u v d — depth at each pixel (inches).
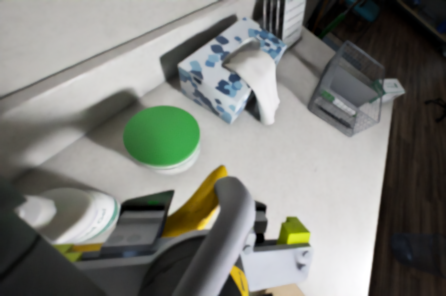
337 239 13.98
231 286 2.95
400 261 54.99
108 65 9.19
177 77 14.53
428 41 170.95
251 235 4.28
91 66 8.72
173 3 11.14
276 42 16.13
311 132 17.62
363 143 19.90
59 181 9.39
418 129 94.89
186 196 11.30
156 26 11.12
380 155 20.16
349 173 17.28
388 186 68.42
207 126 13.77
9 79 6.93
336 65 17.75
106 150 10.71
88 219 7.22
